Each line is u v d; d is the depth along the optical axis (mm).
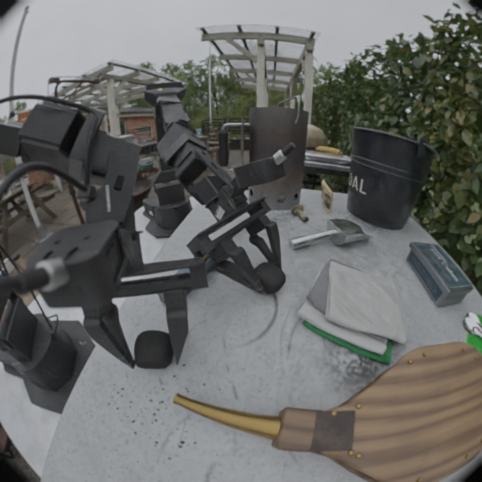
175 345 162
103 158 129
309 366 179
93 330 128
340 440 83
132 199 155
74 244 68
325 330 203
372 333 184
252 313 247
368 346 175
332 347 197
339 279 269
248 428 110
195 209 526
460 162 340
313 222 466
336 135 1781
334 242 385
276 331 222
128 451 83
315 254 356
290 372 175
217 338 214
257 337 216
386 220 430
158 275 304
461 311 190
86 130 103
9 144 65
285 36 1600
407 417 75
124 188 139
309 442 90
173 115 297
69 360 193
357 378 157
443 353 105
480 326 137
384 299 231
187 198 618
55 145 86
